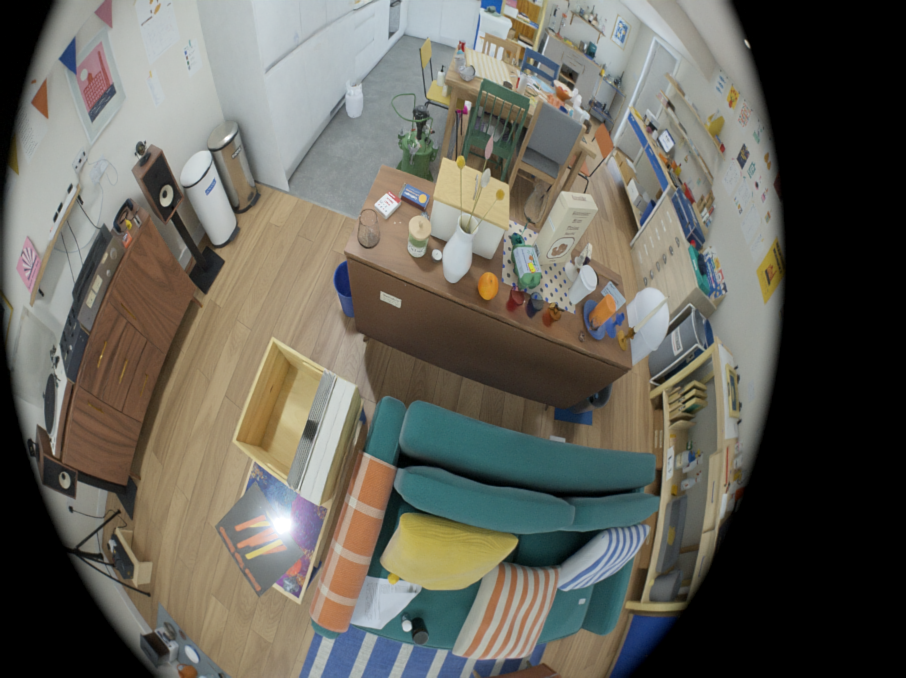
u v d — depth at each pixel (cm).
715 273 92.5
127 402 84.6
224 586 75.0
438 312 97.9
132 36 66.9
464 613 60.6
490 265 95.2
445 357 123.3
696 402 79.0
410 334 119.4
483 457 67.6
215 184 155.8
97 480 50.2
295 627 72.9
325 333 160.5
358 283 105.5
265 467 66.0
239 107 166.4
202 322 153.8
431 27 399.3
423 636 52.5
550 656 51.3
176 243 159.2
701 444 69.6
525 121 176.5
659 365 135.4
